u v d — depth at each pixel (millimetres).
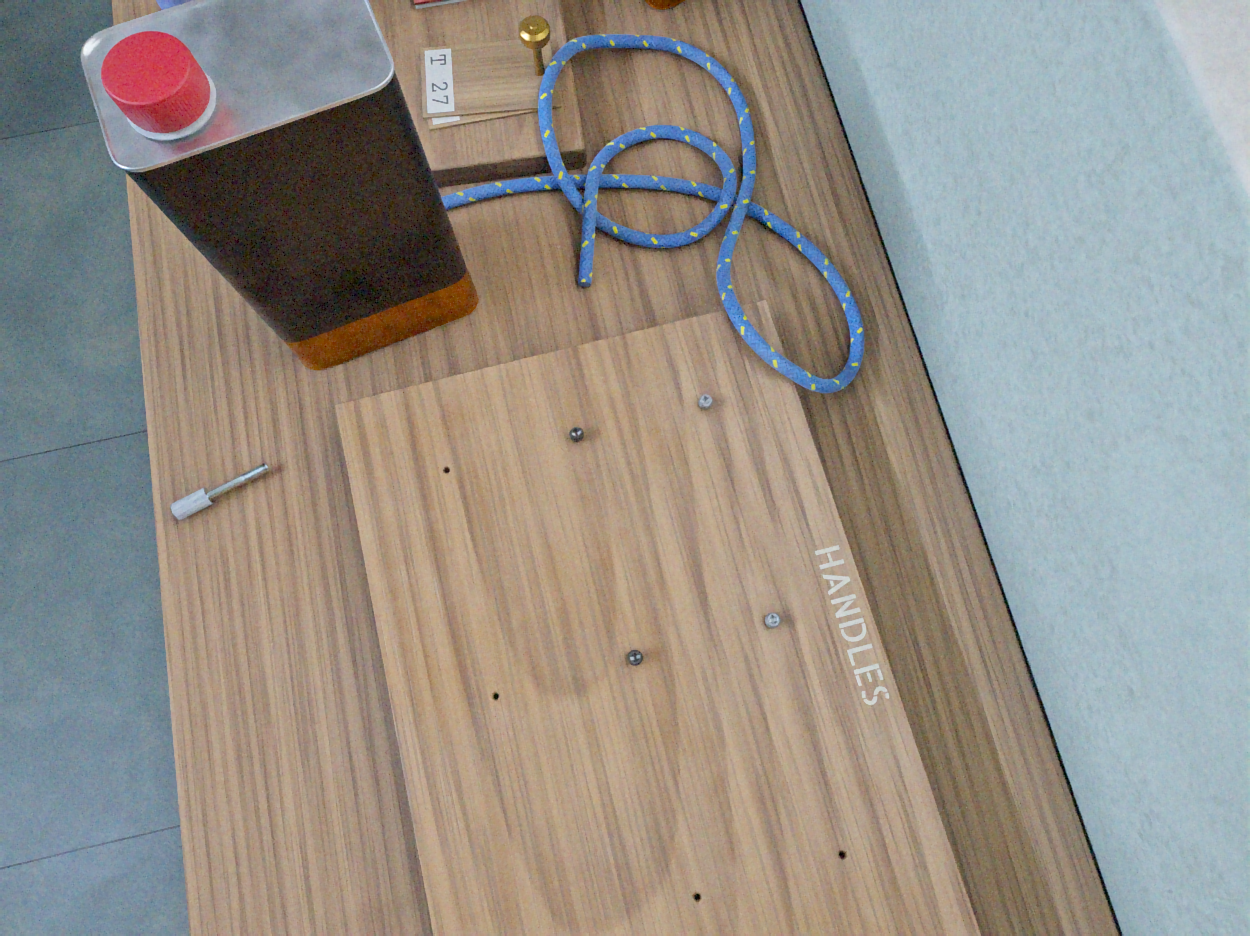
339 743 444
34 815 1144
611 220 525
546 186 524
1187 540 315
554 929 393
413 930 420
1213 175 267
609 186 526
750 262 518
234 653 456
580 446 455
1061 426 379
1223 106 265
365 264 421
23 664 1196
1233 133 263
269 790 437
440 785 410
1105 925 421
